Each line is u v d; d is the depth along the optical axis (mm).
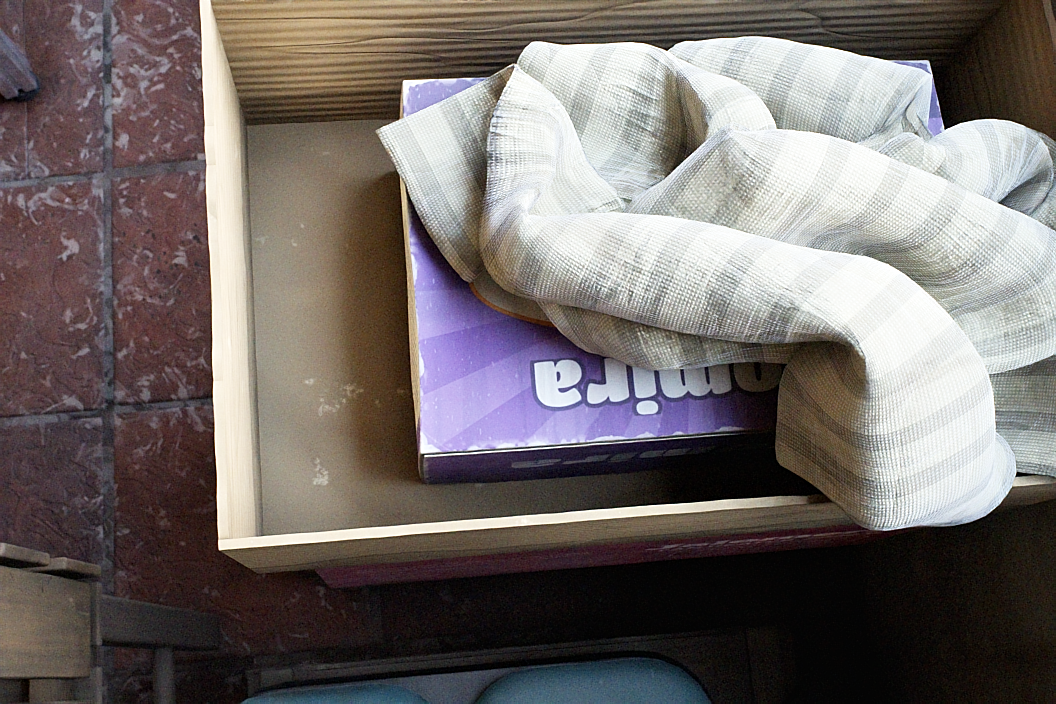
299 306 698
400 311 703
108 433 1497
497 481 679
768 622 1412
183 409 1498
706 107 555
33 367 1518
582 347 565
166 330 1523
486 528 537
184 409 1498
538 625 1421
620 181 582
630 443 587
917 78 582
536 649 1177
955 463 512
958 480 518
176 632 1267
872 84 579
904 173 517
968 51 700
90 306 1534
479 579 1436
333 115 718
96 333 1525
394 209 716
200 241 1549
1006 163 555
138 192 1568
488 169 561
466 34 638
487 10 616
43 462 1489
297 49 638
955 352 496
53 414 1505
